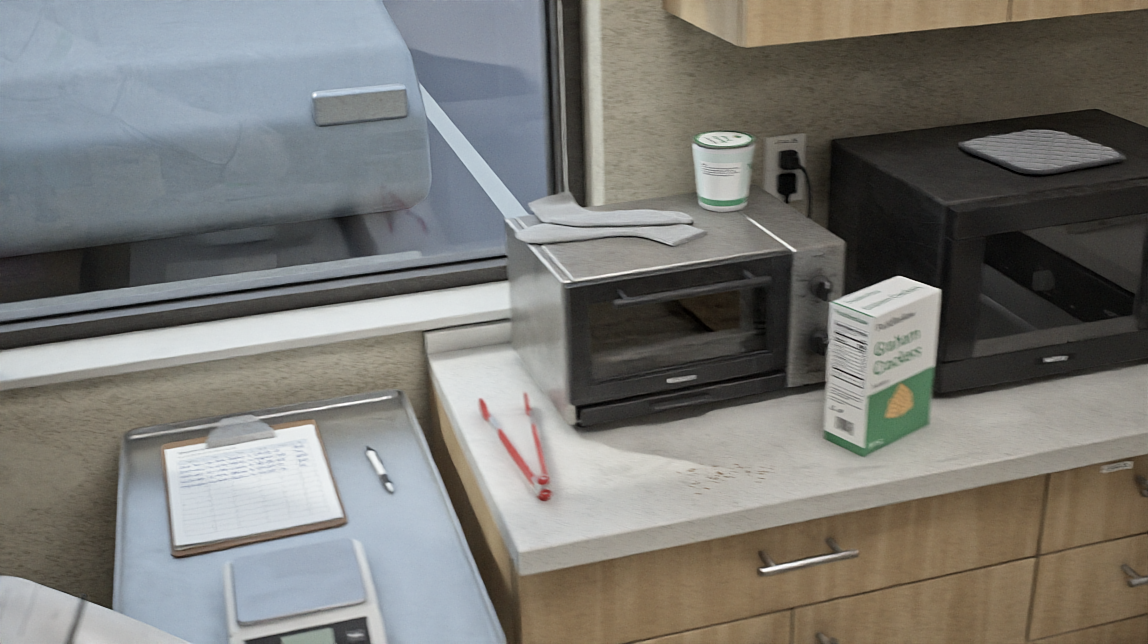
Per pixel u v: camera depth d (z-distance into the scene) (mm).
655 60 2053
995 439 1797
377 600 1592
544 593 1647
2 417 1970
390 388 2136
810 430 1836
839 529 1746
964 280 1829
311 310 2135
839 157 2089
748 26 1732
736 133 1991
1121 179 1880
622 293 1745
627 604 1691
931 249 1858
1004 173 1919
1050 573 1891
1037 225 1829
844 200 2093
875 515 1755
